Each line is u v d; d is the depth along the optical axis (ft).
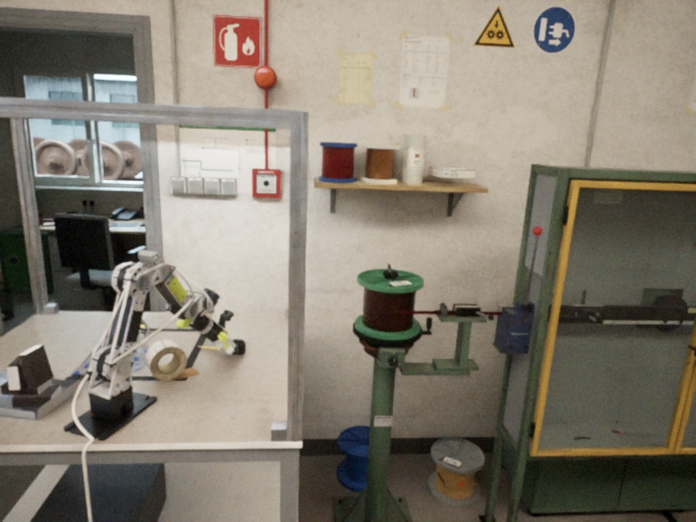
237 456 4.173
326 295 7.828
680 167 7.745
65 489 5.633
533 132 7.425
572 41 7.133
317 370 8.149
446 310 5.842
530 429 6.057
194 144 7.084
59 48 15.290
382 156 6.758
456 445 7.986
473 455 7.753
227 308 7.756
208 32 6.731
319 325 7.949
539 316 5.692
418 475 8.167
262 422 4.395
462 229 7.726
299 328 3.887
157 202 7.237
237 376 5.186
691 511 7.619
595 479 7.151
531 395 5.934
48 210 16.499
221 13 6.684
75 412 4.091
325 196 7.427
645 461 7.139
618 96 7.387
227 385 4.997
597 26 7.107
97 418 4.287
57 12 6.512
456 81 7.149
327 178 6.758
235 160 7.185
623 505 7.312
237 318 6.754
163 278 4.582
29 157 6.166
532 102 7.310
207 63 6.830
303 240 3.709
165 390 4.855
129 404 4.405
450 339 8.194
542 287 5.634
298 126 3.525
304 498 7.552
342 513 7.226
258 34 6.782
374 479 6.694
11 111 3.325
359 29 6.870
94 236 12.088
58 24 6.548
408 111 7.204
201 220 7.374
